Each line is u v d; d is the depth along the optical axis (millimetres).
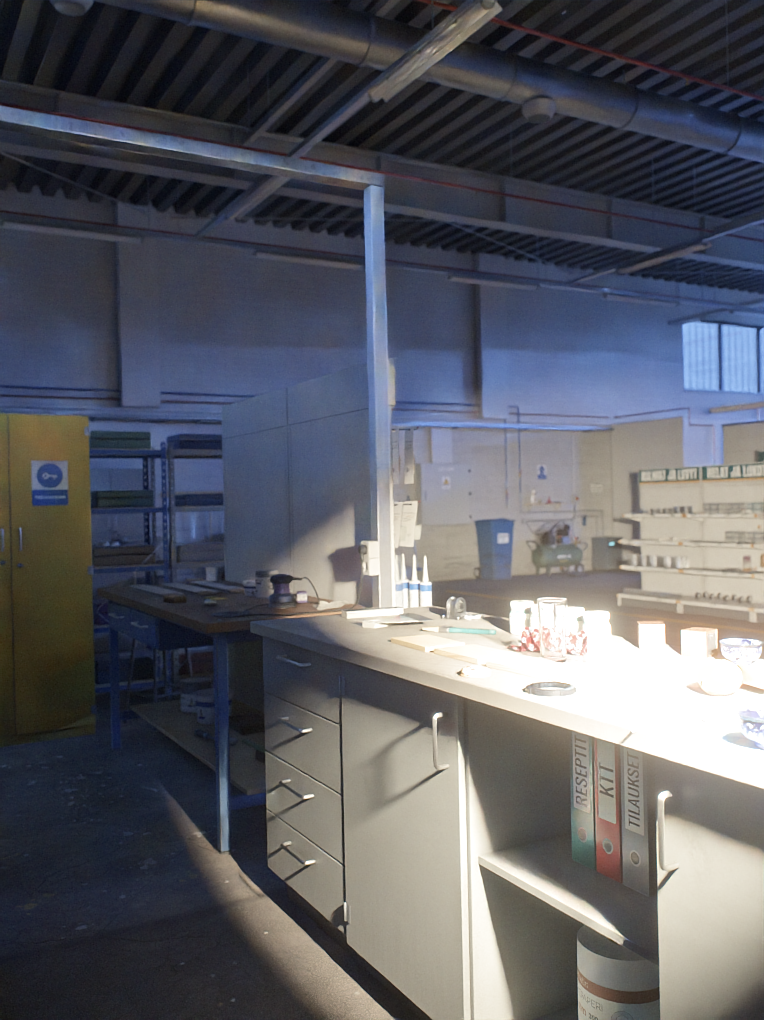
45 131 3119
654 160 11978
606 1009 1974
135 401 13112
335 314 14855
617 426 17574
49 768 4799
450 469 15717
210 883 3286
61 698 5397
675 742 1476
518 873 1989
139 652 6618
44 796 4330
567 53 8968
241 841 3692
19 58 8828
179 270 13602
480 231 14862
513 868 2017
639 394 18108
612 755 1938
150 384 13219
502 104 10186
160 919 3007
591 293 17518
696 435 16330
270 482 4962
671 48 8914
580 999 2043
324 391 4353
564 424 17172
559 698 1803
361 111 10396
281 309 14395
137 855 3567
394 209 11632
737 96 10085
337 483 4256
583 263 16969
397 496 15398
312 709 2774
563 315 17178
